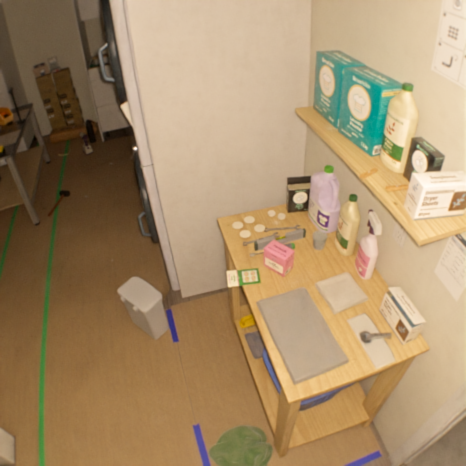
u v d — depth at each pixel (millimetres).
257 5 1371
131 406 1853
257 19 1412
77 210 3156
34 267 2654
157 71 1453
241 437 1689
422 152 932
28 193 2996
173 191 1866
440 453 1536
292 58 1569
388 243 1346
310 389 1095
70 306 2371
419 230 872
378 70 1136
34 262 2695
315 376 1123
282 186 2037
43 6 3395
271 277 1446
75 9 3089
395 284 1349
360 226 1535
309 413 1661
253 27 1432
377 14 1036
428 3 807
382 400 1461
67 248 2797
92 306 2369
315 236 1604
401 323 1167
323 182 1497
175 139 1684
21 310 2345
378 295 1349
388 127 1021
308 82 1668
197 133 1696
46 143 4229
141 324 2156
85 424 1764
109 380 1970
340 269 1457
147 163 1781
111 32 1389
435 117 939
